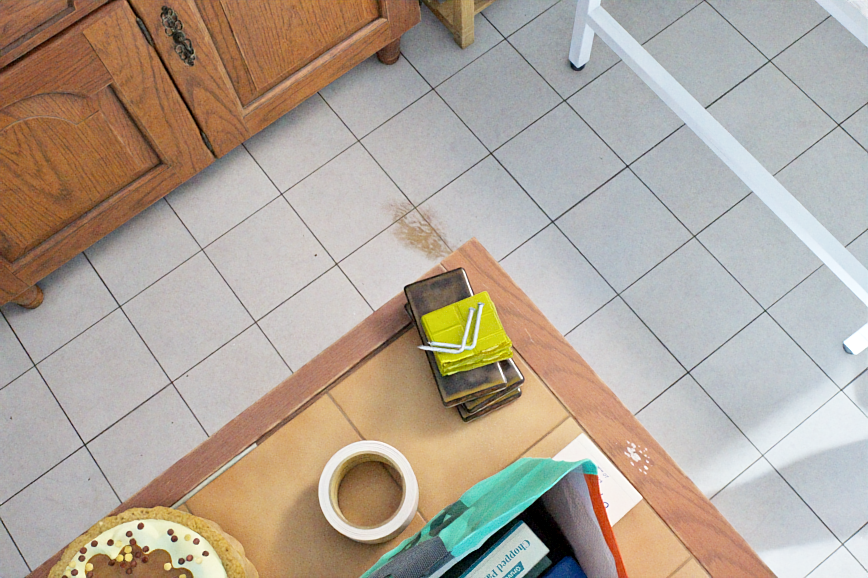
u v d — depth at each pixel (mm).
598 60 2086
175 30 1508
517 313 1116
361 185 2017
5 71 1361
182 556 979
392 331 1117
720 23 2100
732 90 2042
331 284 1945
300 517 1051
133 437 1861
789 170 1972
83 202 1710
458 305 1046
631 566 1014
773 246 1918
